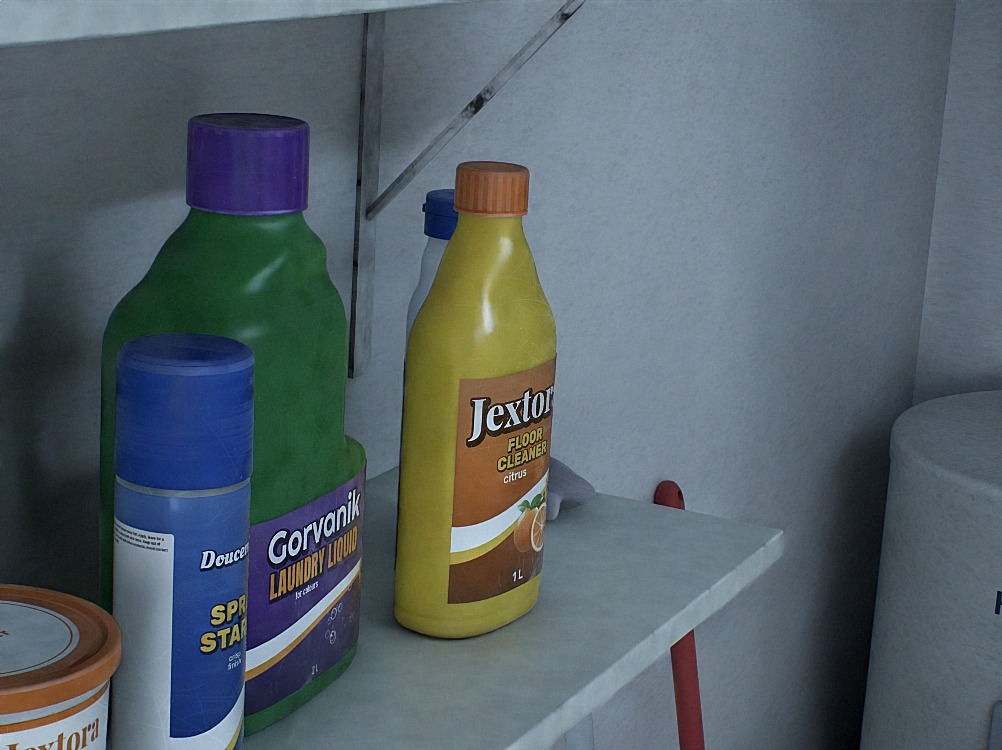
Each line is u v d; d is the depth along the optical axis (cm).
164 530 84.9
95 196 110.3
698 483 202.5
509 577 116.1
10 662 76.0
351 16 130.6
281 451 98.6
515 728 104.2
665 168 181.6
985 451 224.7
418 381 111.9
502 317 111.8
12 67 102.7
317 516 102.7
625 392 181.7
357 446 107.0
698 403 198.8
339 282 134.6
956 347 267.4
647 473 189.7
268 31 122.5
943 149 263.3
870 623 270.5
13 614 80.4
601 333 174.8
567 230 165.2
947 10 255.9
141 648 86.4
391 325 141.8
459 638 115.2
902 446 227.4
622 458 183.6
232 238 98.5
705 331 197.3
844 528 252.0
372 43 132.7
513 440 113.8
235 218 98.7
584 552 130.3
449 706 106.3
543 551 130.0
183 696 86.7
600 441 178.4
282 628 101.3
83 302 110.9
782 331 218.2
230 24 65.5
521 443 114.5
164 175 115.6
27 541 109.9
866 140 234.1
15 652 76.9
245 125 98.8
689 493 200.6
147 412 83.9
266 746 100.4
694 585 125.7
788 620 237.1
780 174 209.5
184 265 97.8
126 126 111.8
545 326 115.0
